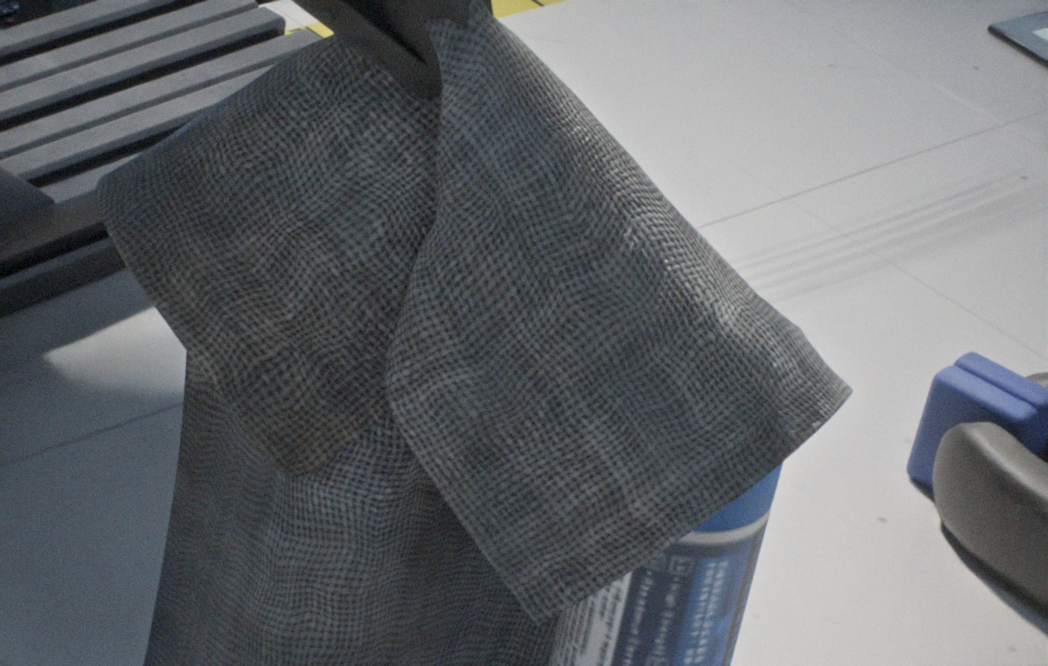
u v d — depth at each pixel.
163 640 0.434
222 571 0.410
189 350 0.384
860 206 0.625
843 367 0.567
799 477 0.531
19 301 0.532
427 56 0.366
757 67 0.676
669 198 0.614
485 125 0.361
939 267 0.608
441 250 0.365
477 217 0.363
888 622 0.498
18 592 0.466
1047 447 0.534
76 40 0.592
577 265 0.366
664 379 0.370
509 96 0.363
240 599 0.400
